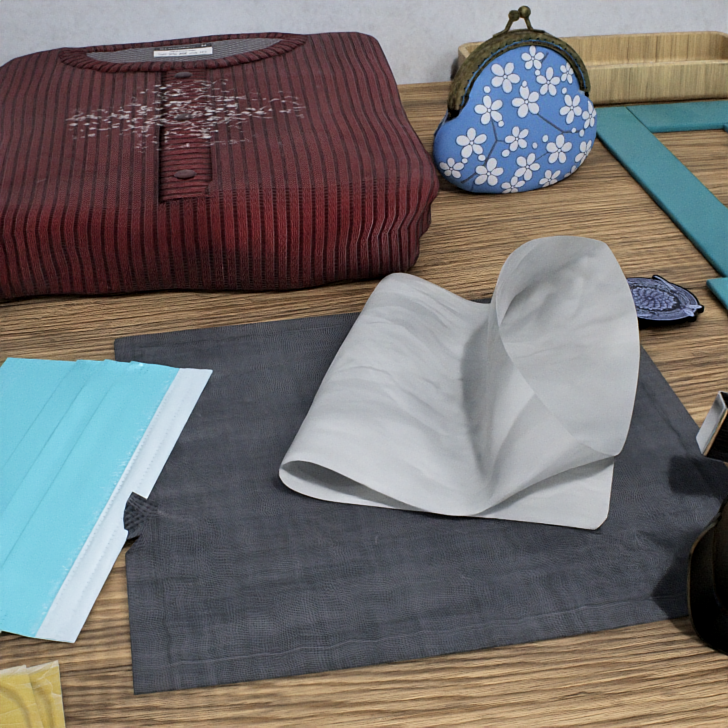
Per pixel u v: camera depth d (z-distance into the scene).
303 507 0.501
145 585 0.462
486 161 0.728
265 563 0.472
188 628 0.444
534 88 0.722
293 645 0.436
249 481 0.516
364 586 0.461
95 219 0.624
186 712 0.411
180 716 0.410
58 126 0.710
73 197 0.634
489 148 0.725
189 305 0.642
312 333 0.613
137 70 0.785
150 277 0.639
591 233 0.701
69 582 0.463
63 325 0.628
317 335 0.611
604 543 0.477
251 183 0.639
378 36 0.899
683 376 0.576
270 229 0.623
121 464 0.525
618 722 0.402
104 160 0.673
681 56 0.926
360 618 0.447
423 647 0.434
